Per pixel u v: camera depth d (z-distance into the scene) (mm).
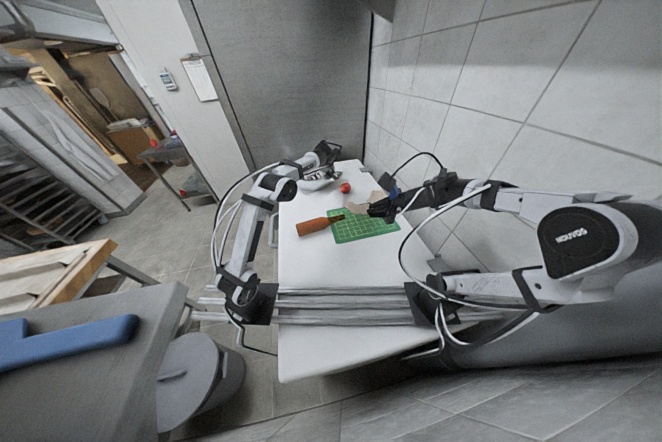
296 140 1180
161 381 671
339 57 901
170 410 609
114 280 783
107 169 2068
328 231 727
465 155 514
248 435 583
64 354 136
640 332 188
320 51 866
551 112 302
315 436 405
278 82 925
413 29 591
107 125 3281
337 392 927
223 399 822
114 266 739
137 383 132
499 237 457
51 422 110
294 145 1201
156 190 2837
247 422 848
